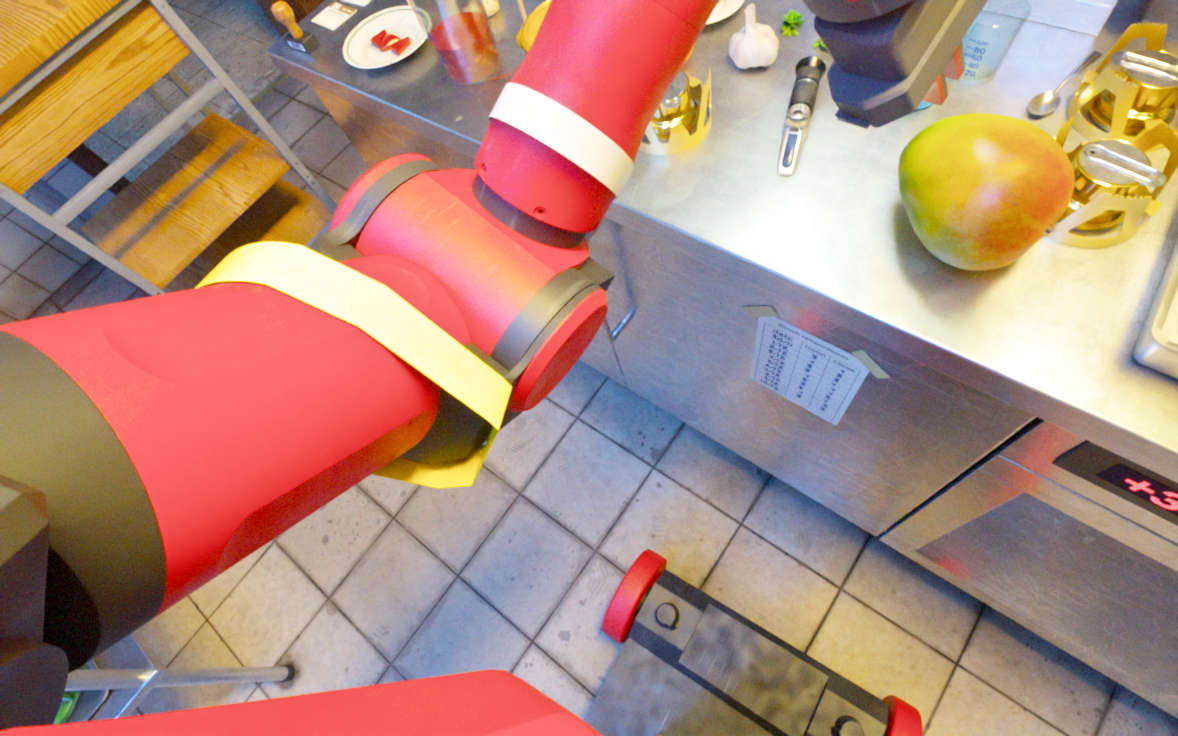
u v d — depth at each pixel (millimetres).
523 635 1335
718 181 662
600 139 254
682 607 1102
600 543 1395
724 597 1289
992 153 473
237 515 160
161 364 151
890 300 556
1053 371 496
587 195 272
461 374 234
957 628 1176
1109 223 532
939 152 504
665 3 226
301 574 1507
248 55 2726
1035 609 951
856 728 935
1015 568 877
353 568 1487
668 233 661
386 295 221
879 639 1195
